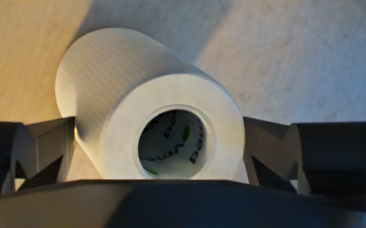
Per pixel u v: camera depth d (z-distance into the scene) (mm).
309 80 354
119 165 259
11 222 174
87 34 321
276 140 239
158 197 173
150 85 256
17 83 321
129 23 327
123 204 173
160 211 174
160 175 271
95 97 271
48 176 264
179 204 173
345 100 361
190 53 337
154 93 257
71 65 309
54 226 174
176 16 332
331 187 202
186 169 273
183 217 174
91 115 269
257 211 174
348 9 351
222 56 341
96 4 322
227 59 342
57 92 319
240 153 269
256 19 341
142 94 256
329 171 212
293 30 347
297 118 357
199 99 261
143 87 255
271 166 245
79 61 304
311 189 202
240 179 356
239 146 269
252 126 270
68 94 301
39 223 174
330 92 358
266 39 344
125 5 325
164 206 173
